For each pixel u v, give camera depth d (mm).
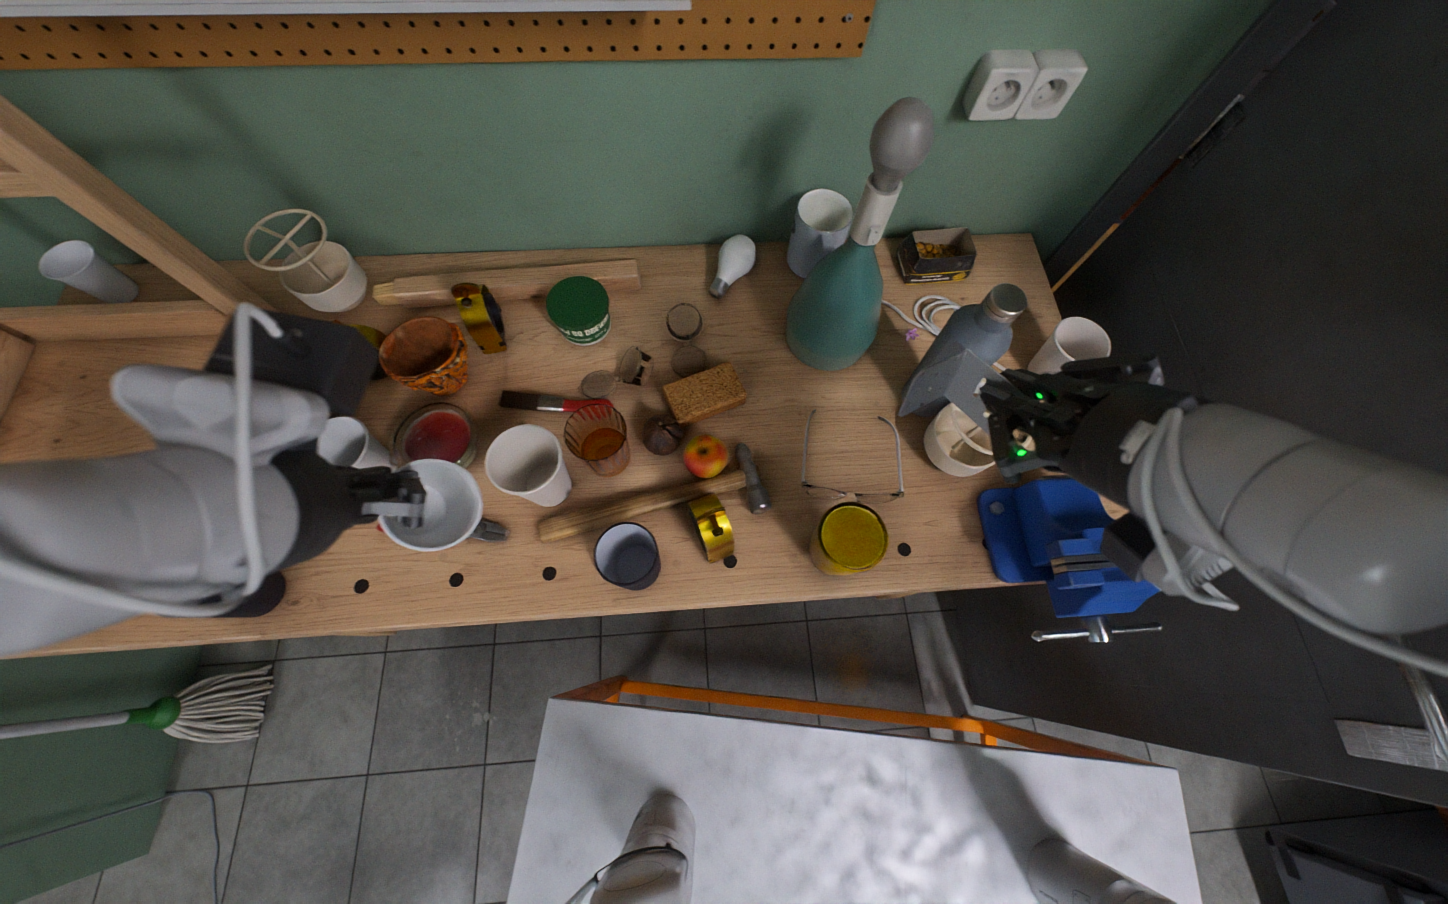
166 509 207
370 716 1361
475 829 1281
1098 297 936
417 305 795
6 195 521
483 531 669
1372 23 550
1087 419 315
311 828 1271
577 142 682
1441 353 505
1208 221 731
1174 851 747
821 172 753
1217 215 719
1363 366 564
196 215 745
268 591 619
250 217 755
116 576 187
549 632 1448
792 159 729
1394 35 532
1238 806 1349
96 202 528
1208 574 307
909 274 827
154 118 614
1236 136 691
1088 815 760
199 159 666
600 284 753
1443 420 505
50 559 170
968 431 742
